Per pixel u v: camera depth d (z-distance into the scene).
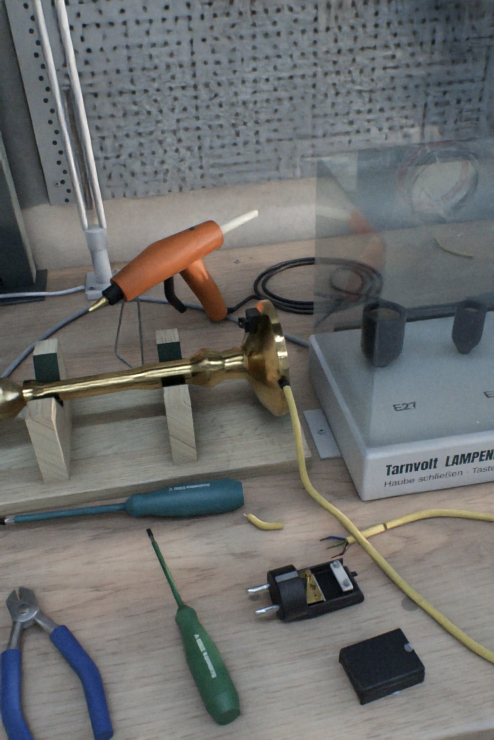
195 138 0.883
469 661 0.479
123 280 0.710
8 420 0.621
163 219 0.974
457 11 0.844
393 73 0.875
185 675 0.481
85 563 0.562
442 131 0.931
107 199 0.912
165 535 0.581
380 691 0.455
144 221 0.972
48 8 0.773
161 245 0.724
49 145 0.859
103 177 0.894
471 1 0.840
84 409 0.697
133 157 0.885
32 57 0.799
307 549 0.562
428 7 0.836
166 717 0.458
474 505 0.591
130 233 0.979
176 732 0.450
